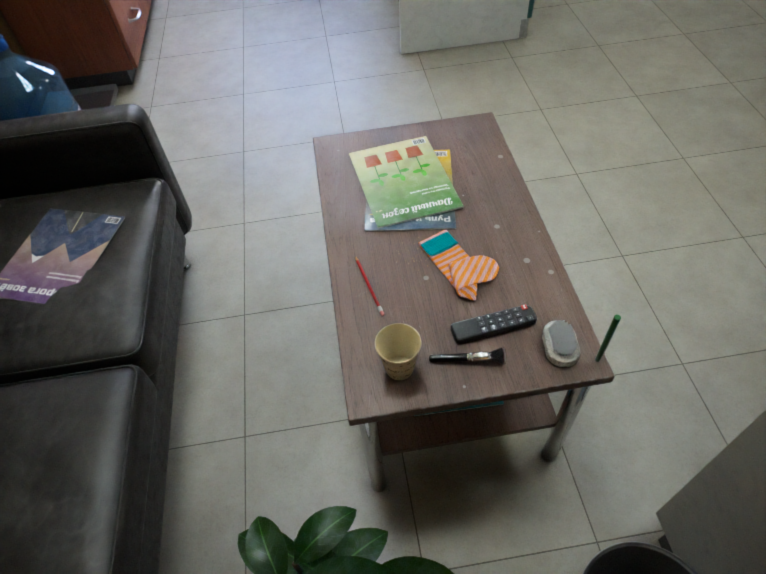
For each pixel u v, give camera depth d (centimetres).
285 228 196.5
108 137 143.3
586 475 138.8
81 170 149.5
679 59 245.9
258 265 186.7
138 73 263.7
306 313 173.7
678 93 231.1
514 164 142.6
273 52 268.3
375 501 137.9
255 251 190.6
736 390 150.3
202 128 234.7
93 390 111.4
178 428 152.6
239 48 272.3
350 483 140.9
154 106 246.4
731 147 209.2
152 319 125.4
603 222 189.8
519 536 131.1
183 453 148.2
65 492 99.0
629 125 220.3
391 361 99.1
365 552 93.3
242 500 139.8
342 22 282.1
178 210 166.3
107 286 127.4
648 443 142.8
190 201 207.7
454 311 116.0
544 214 193.6
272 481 142.3
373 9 288.5
